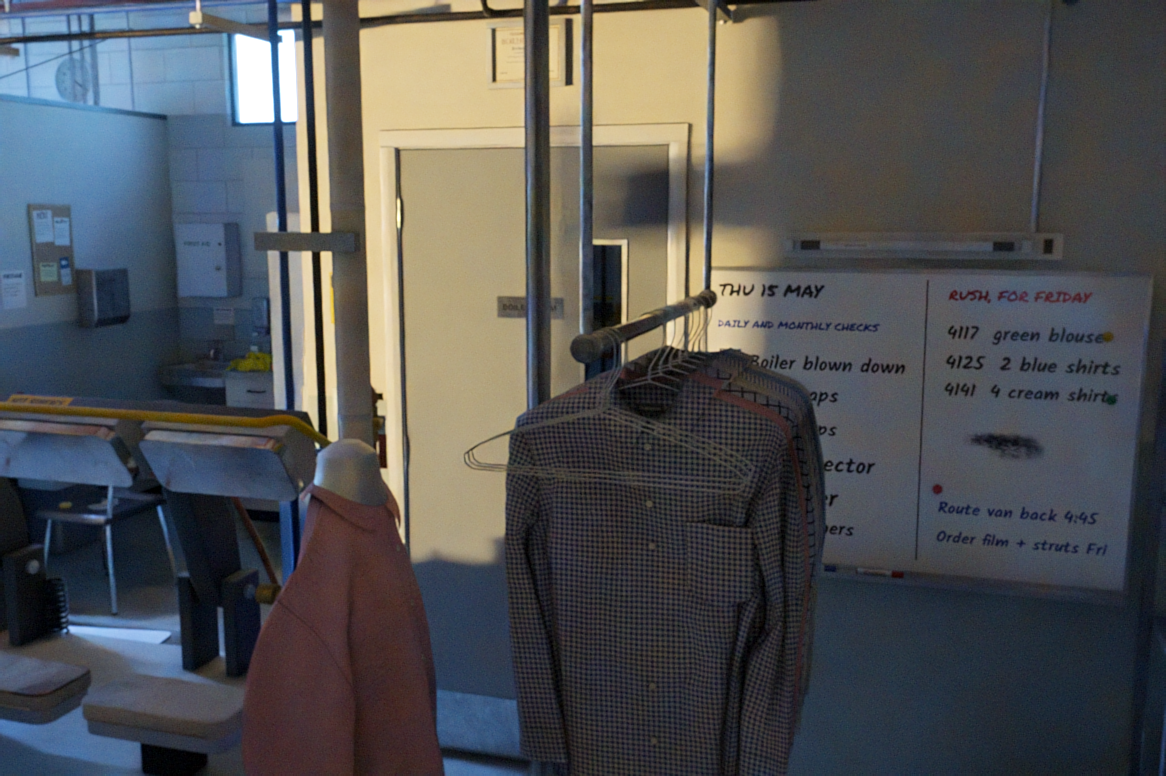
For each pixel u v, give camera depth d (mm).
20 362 5905
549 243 2228
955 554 3135
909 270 3050
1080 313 2942
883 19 2988
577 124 3286
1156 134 2836
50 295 6064
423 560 3676
